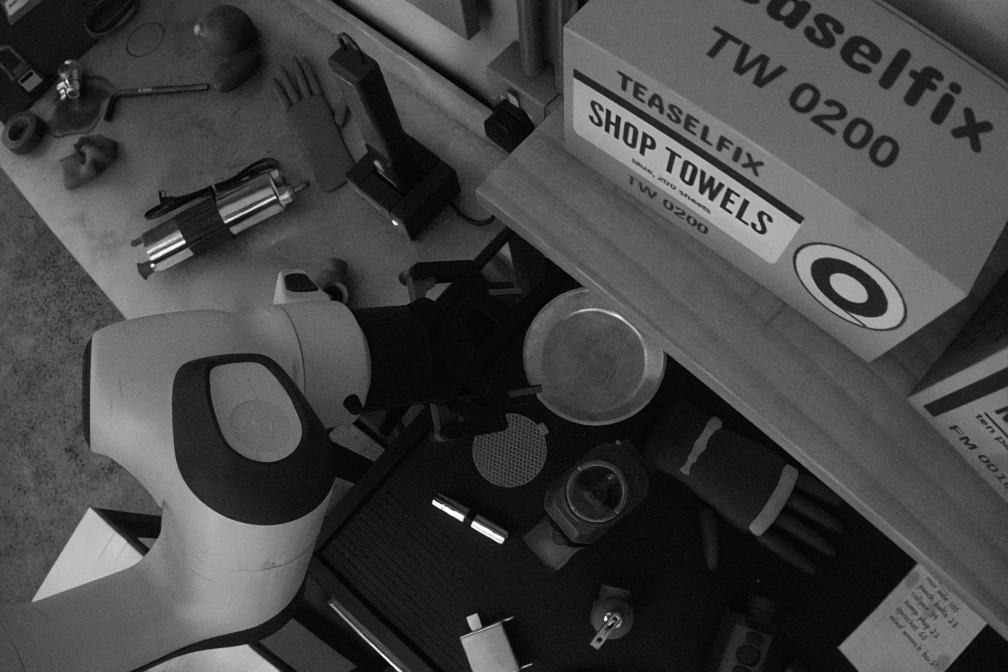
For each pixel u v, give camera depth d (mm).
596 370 763
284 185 810
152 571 415
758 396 377
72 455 1667
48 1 963
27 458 1672
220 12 838
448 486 746
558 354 769
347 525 741
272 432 374
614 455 405
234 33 849
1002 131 290
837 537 711
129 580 403
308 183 814
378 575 727
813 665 679
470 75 792
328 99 876
